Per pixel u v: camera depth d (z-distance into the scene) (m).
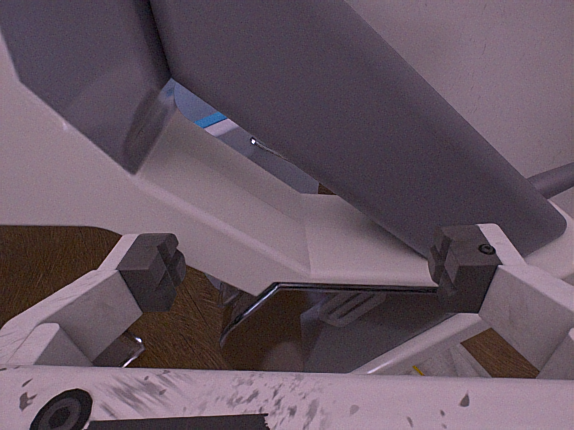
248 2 0.078
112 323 0.086
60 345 0.069
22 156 0.094
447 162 0.108
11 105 0.085
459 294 0.080
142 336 0.530
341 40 0.084
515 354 0.453
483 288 0.078
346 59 0.087
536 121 0.366
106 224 0.111
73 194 0.103
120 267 0.085
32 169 0.097
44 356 0.065
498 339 0.467
